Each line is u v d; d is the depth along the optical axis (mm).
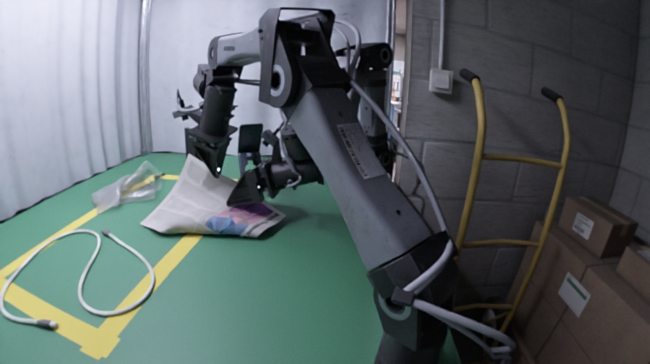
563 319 741
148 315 332
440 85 909
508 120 966
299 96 307
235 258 494
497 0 814
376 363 285
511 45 868
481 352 1076
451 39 891
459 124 991
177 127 1182
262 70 331
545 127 956
